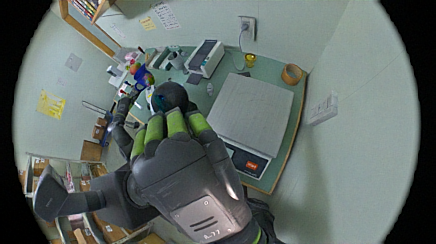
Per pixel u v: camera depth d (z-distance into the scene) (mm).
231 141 362
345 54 140
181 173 63
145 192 60
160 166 62
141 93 642
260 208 267
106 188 198
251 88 370
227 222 61
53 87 586
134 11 392
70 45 601
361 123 92
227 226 60
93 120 1621
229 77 402
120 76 830
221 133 356
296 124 379
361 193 53
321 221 95
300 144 336
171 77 599
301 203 179
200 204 61
